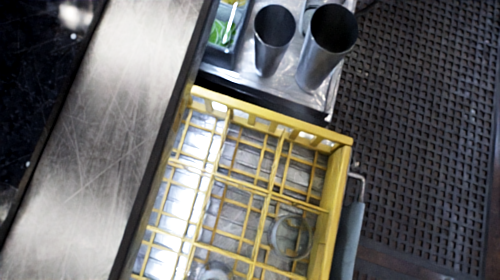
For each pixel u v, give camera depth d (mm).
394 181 1486
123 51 416
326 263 558
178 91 395
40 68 389
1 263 351
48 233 361
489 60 1663
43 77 387
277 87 748
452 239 1444
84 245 361
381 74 1604
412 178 1495
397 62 1635
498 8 1745
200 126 695
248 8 700
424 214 1469
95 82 404
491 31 1704
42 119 375
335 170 628
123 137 391
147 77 410
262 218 646
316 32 657
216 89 816
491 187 1515
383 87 1588
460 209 1476
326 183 670
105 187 376
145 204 370
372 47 1635
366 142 1518
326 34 661
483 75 1651
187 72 403
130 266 378
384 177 1486
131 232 355
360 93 1573
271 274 651
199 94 612
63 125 389
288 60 766
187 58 406
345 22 608
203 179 681
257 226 671
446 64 1640
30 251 356
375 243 1417
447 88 1611
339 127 1527
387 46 1642
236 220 671
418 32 1683
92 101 398
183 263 645
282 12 635
